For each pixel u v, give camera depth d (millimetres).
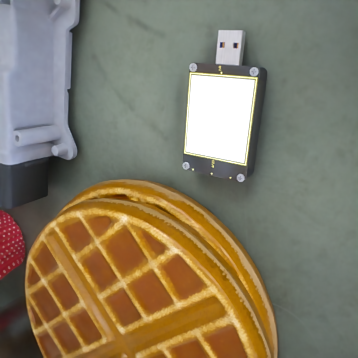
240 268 171
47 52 206
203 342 166
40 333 239
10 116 197
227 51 156
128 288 183
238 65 150
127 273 182
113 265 185
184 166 176
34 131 207
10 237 278
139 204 181
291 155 163
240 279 170
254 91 150
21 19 186
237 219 185
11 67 190
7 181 213
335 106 148
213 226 178
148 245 170
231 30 153
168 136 194
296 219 169
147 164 206
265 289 181
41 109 215
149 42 186
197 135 169
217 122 162
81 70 214
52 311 228
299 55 151
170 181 201
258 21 156
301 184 164
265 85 161
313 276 172
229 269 165
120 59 198
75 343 224
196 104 165
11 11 182
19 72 194
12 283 317
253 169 171
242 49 155
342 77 144
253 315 158
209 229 175
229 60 157
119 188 196
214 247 172
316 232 166
